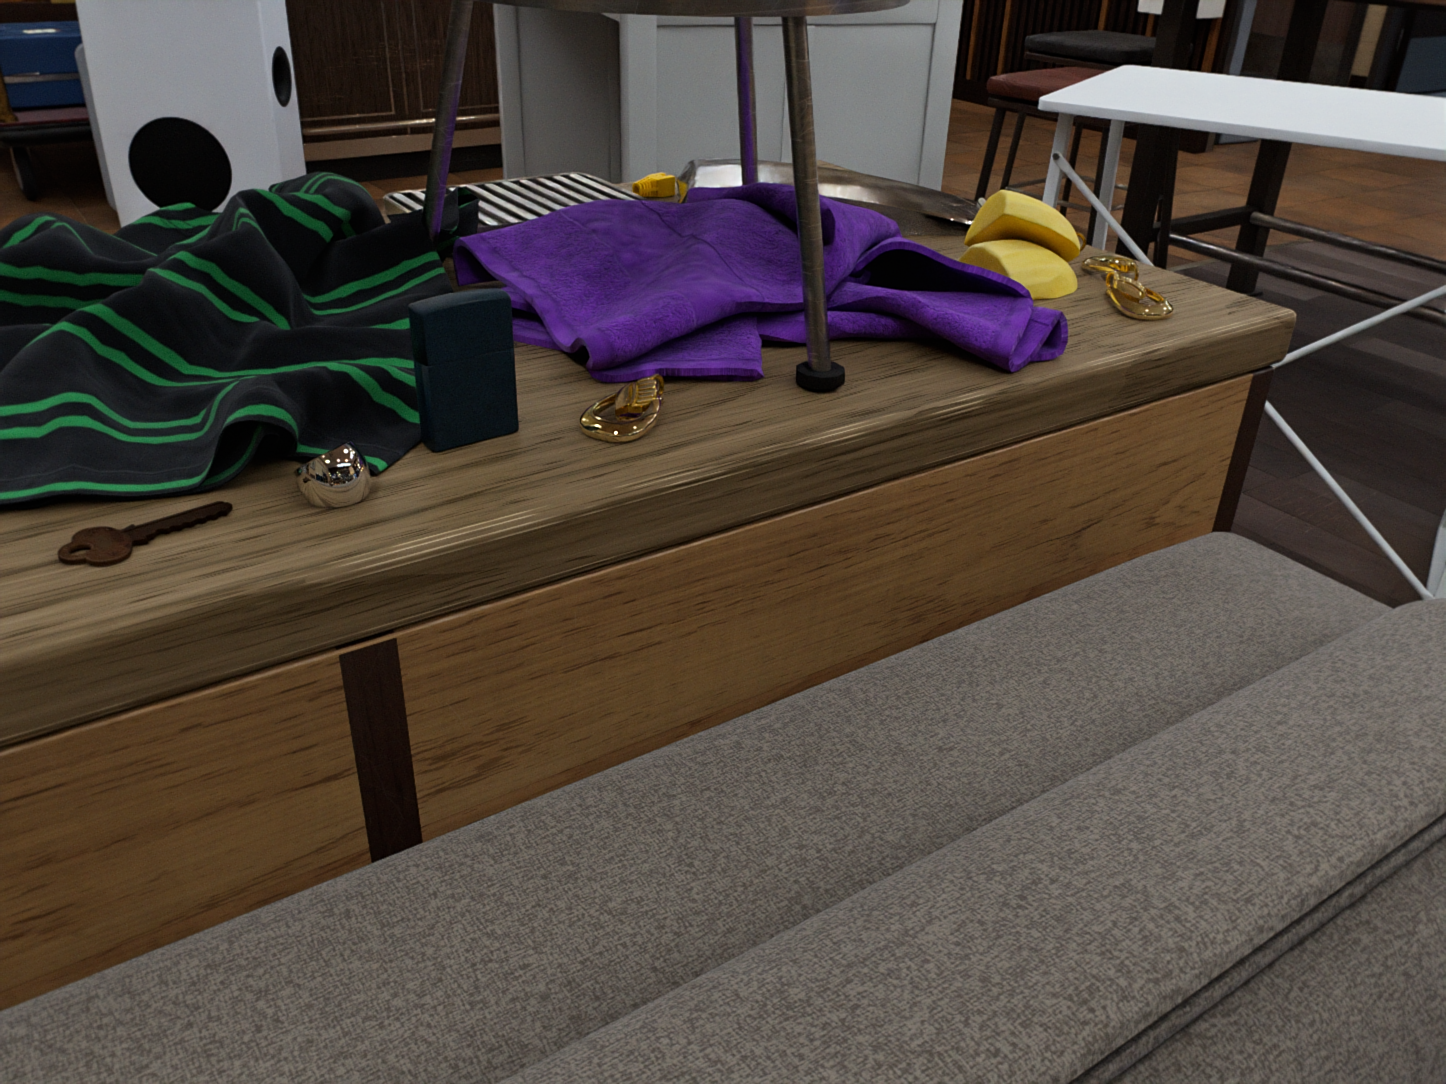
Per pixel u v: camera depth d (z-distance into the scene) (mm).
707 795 390
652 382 482
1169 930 285
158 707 358
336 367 448
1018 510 564
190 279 502
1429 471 2474
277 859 406
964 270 566
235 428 441
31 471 411
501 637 420
